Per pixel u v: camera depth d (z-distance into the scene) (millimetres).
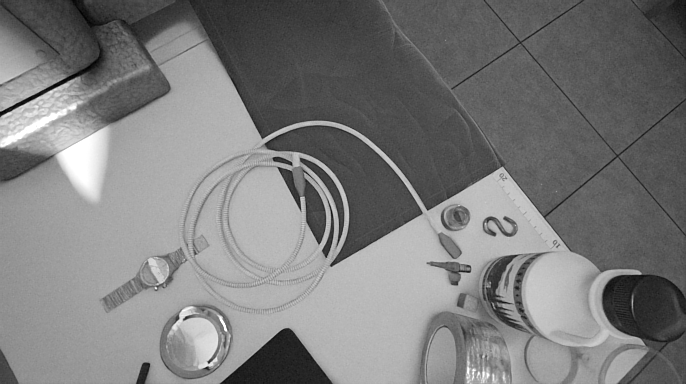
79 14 300
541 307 266
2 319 315
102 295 327
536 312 269
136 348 320
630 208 1238
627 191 1252
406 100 389
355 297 348
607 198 1239
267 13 376
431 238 368
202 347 317
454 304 356
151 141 363
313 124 376
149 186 353
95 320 322
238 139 372
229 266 343
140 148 360
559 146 1266
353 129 385
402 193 373
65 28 270
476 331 279
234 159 367
